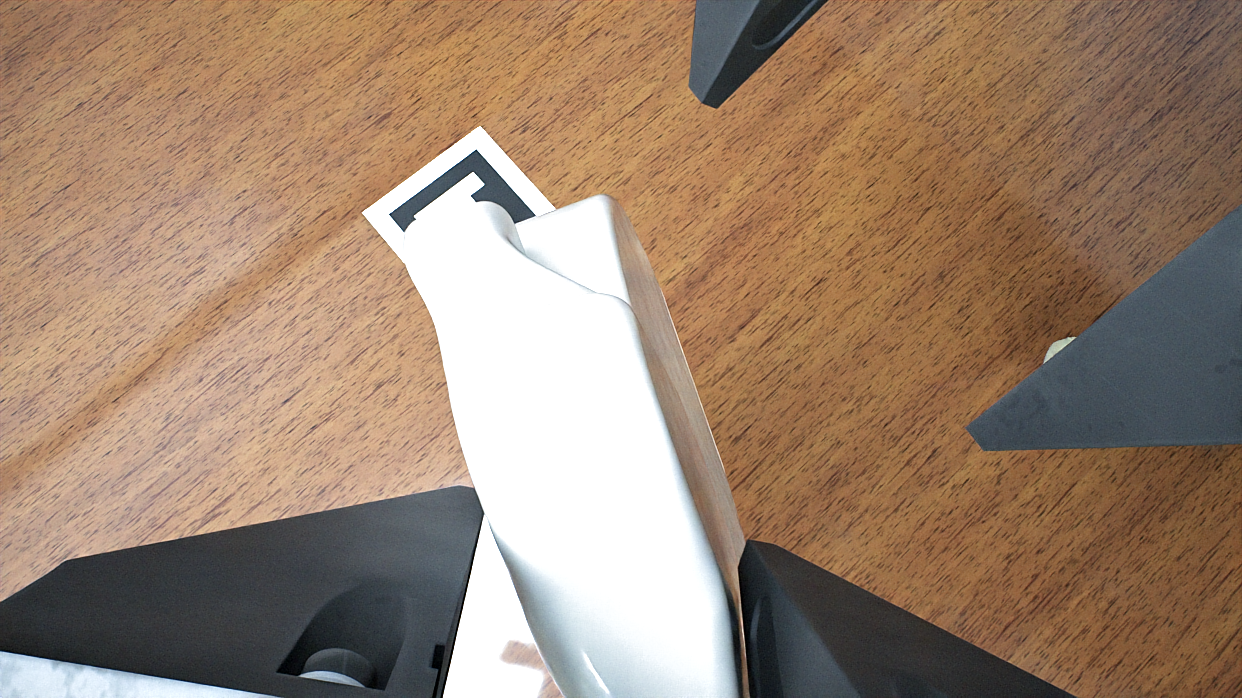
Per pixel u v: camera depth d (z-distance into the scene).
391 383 0.395
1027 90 0.429
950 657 0.095
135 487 0.384
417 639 0.073
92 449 0.389
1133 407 0.108
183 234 0.417
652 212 0.415
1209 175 0.415
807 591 0.108
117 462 0.387
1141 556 0.367
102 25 0.451
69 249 0.416
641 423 0.103
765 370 0.393
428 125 0.431
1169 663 0.356
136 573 0.074
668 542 0.105
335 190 0.422
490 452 0.104
